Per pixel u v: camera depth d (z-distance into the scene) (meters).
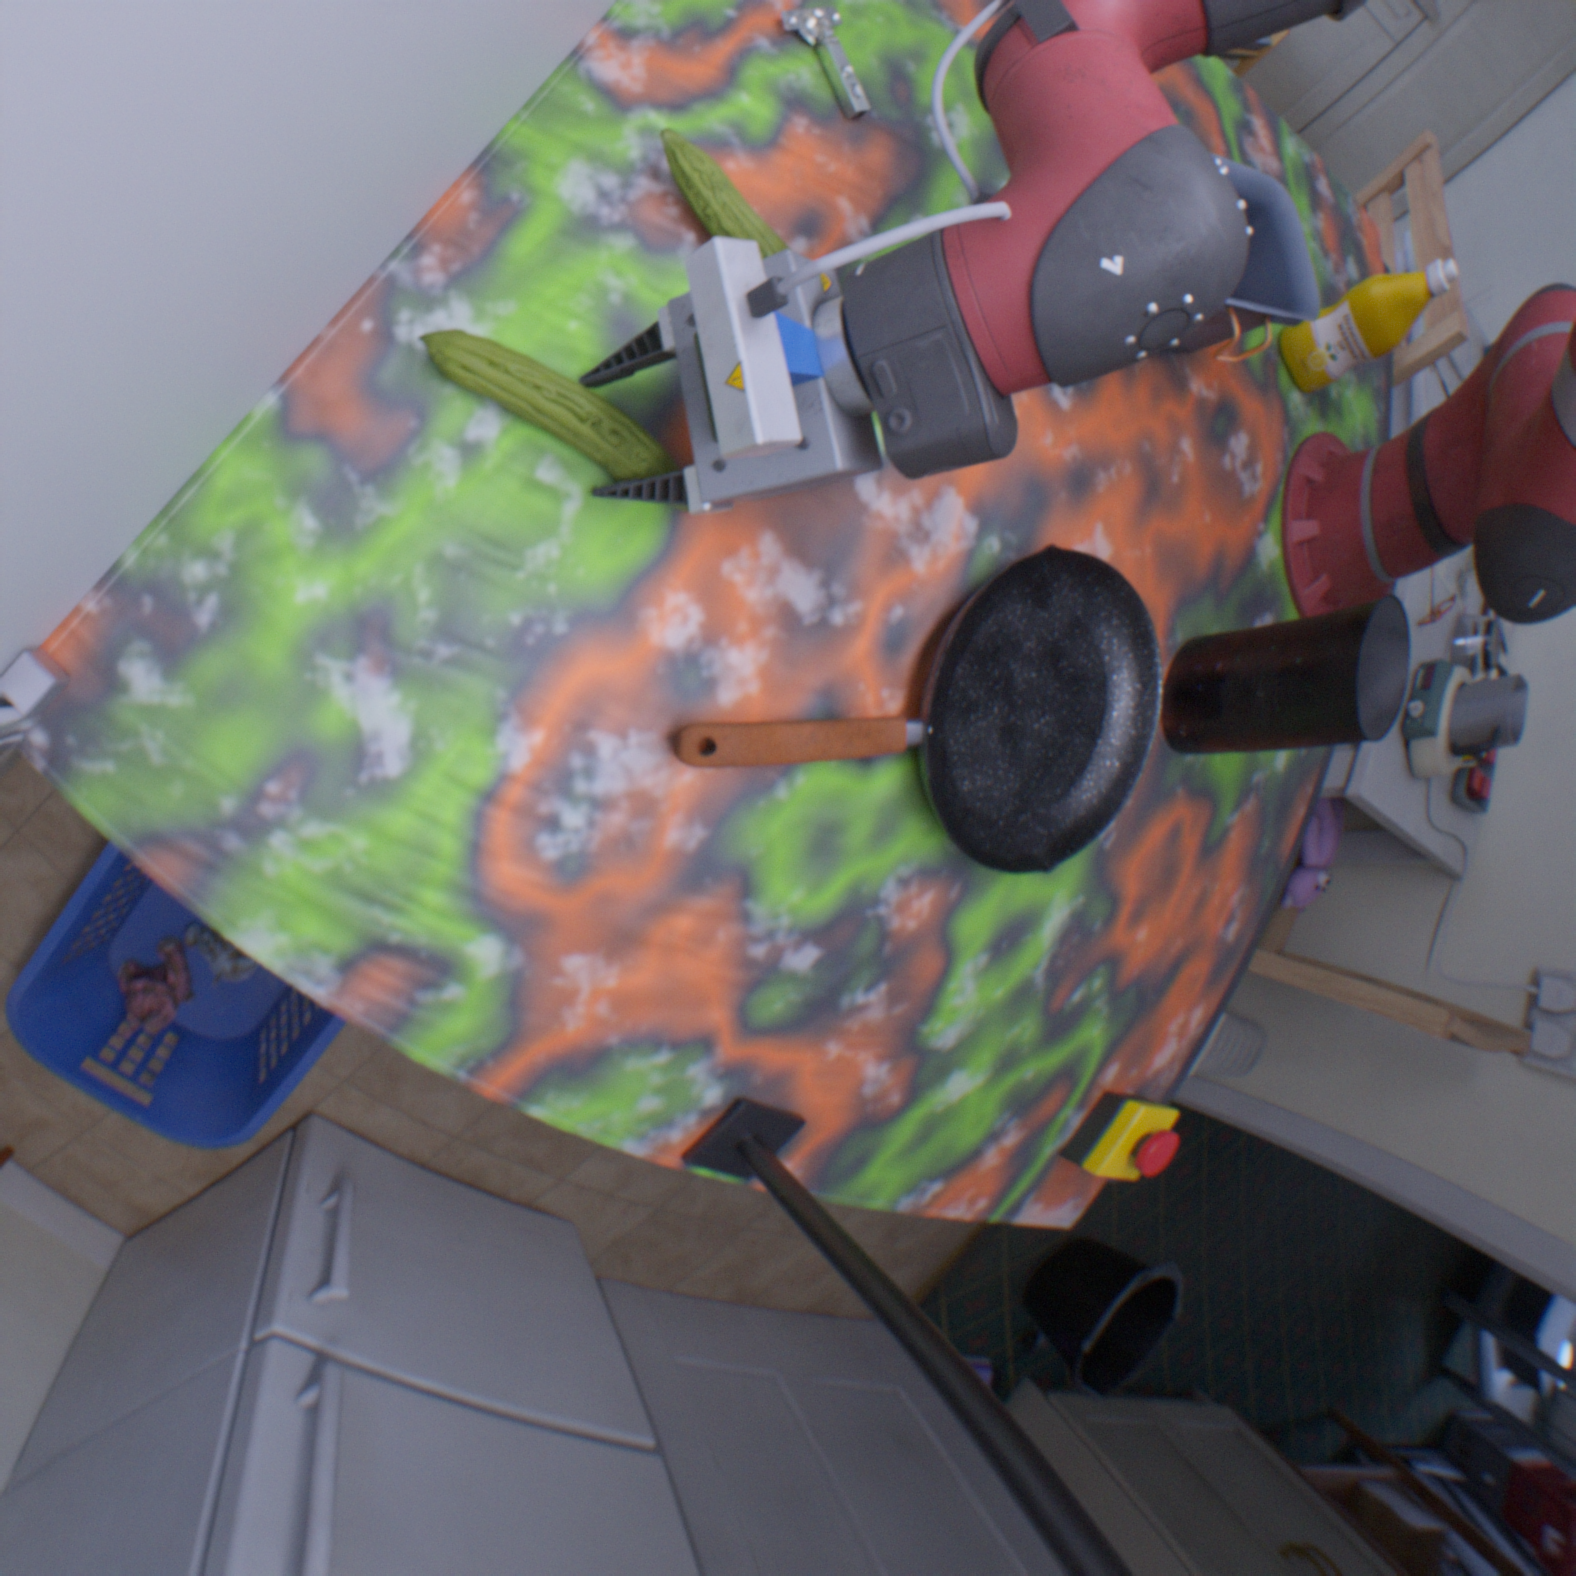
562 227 0.553
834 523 0.462
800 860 0.357
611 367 0.479
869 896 0.342
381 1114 0.754
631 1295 0.453
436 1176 0.652
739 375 0.301
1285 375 0.520
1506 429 0.189
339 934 0.332
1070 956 0.293
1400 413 0.717
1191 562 0.440
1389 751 0.390
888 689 0.409
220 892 0.339
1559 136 0.660
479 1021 0.307
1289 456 0.480
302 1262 0.350
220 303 0.352
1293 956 0.389
